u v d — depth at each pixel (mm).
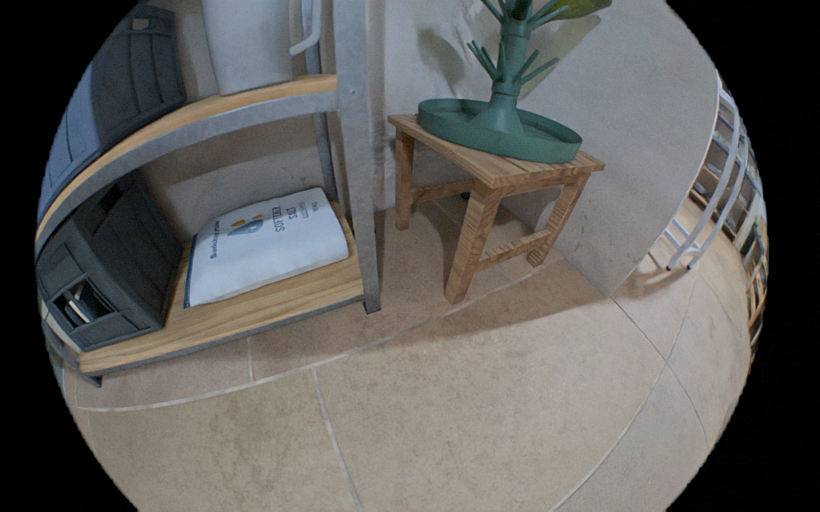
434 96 674
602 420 364
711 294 589
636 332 518
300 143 610
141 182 381
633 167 441
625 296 618
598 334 527
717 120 841
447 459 350
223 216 506
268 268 452
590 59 416
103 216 246
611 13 271
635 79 332
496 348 516
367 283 495
